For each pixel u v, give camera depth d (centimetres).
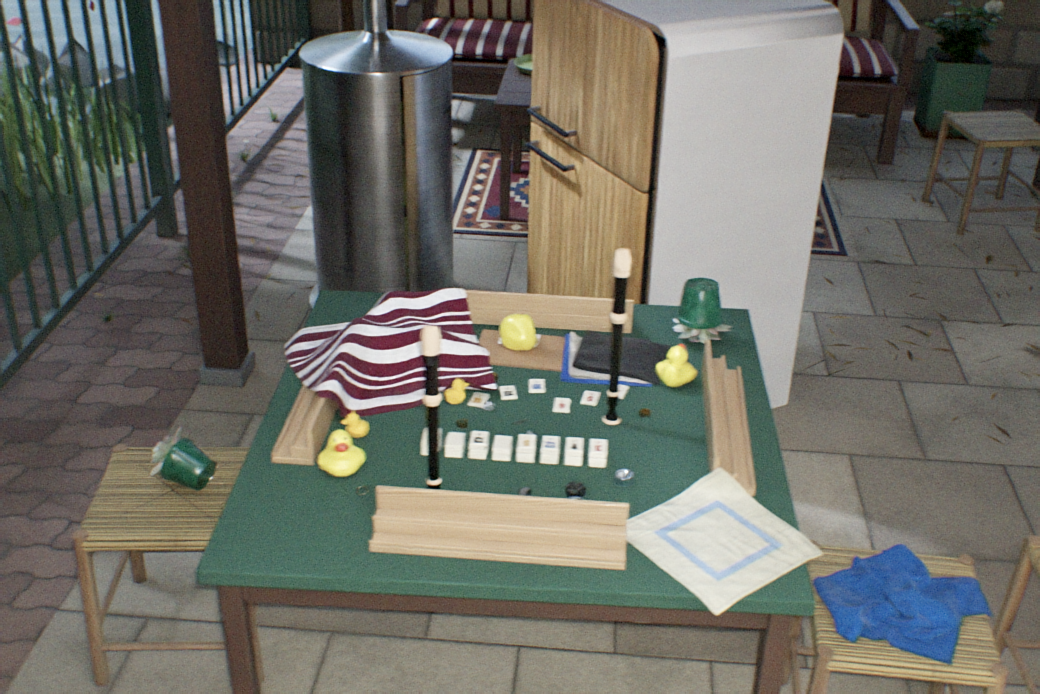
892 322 382.2
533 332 229.8
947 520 294.0
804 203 305.6
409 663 247.9
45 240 333.1
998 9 508.9
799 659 251.7
